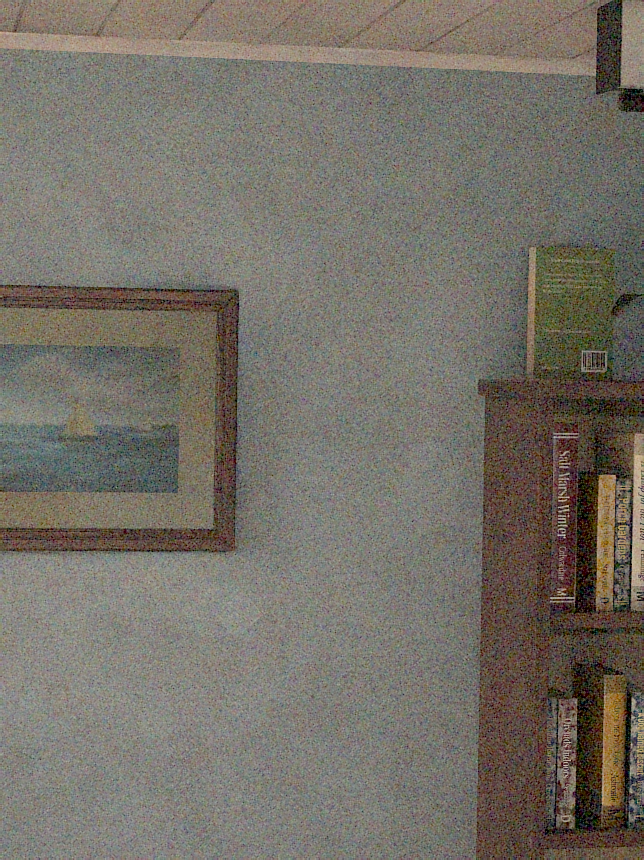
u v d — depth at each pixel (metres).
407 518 2.988
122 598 2.912
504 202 3.002
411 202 2.976
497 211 3.001
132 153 2.897
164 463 2.902
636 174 3.040
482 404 3.005
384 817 2.995
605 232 3.033
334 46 2.923
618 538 2.794
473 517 3.007
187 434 2.907
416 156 2.975
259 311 2.938
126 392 2.889
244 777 2.953
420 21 2.701
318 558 2.965
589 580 2.814
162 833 2.933
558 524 2.775
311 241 2.949
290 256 2.944
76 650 2.902
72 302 2.864
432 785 3.007
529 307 2.890
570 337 2.886
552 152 3.014
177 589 2.927
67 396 2.873
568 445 2.774
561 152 3.017
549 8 2.590
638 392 2.728
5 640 2.883
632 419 3.026
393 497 2.983
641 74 2.490
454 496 3.001
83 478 2.881
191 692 2.935
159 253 2.908
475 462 3.005
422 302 2.983
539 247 2.870
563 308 2.882
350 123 2.955
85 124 2.883
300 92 2.940
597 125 3.026
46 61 2.870
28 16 2.713
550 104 3.011
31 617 2.889
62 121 2.877
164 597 2.924
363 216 2.963
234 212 2.927
